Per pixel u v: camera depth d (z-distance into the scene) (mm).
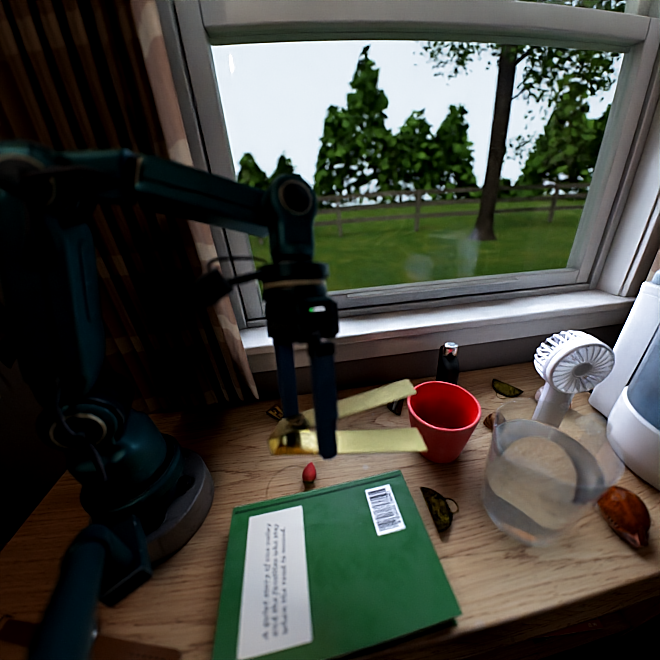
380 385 580
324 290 246
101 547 187
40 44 222
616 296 577
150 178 209
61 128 256
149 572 238
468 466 394
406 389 252
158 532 295
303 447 260
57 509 364
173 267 352
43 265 187
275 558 278
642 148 486
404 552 276
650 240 508
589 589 253
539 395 487
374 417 498
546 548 291
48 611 123
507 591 261
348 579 258
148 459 294
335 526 304
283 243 230
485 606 252
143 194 208
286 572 266
